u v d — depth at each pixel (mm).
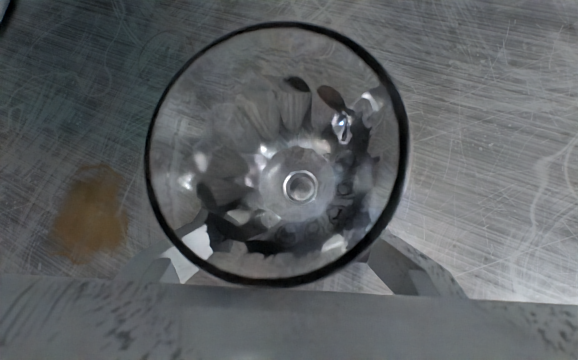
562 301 147
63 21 260
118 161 223
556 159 157
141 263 66
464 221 162
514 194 159
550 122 160
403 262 72
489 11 176
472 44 175
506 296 153
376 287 168
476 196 163
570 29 164
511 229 157
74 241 221
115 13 247
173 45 227
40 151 243
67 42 255
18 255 233
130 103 229
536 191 157
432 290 59
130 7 244
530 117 162
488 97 169
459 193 165
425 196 169
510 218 158
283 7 210
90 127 235
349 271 173
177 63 224
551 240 152
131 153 222
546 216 154
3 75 268
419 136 175
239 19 217
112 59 240
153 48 232
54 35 260
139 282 54
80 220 222
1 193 247
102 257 214
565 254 150
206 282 193
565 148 156
